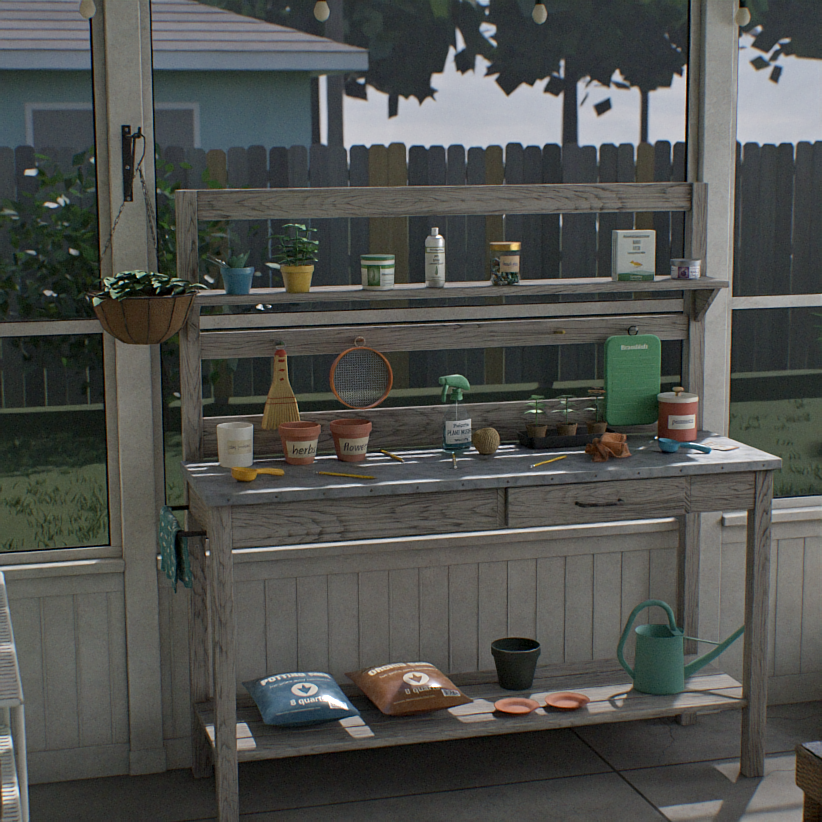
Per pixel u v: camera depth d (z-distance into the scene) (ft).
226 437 14.449
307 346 15.012
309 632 15.718
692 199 15.766
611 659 16.372
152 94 14.643
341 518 13.834
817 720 16.725
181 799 14.846
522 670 15.404
